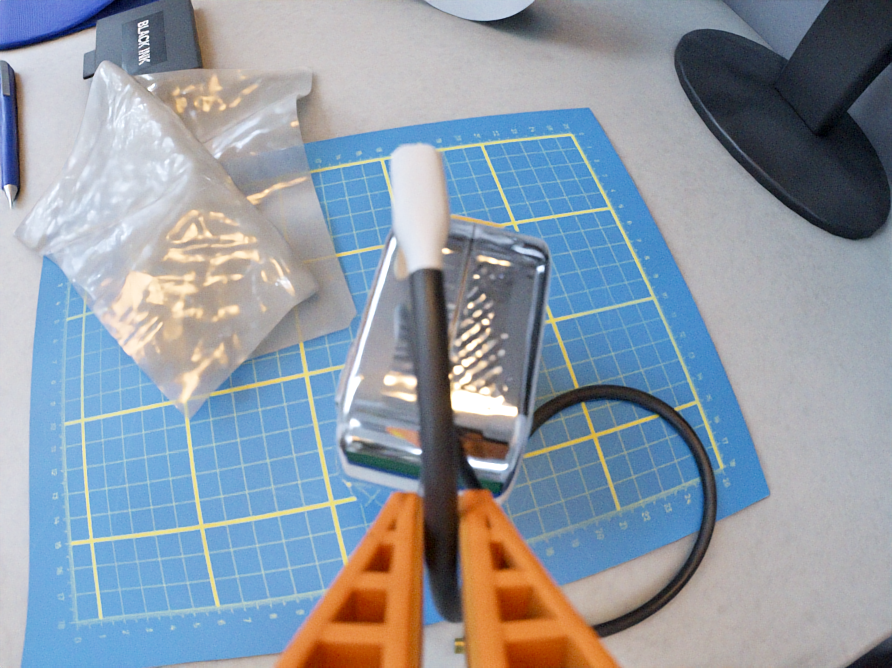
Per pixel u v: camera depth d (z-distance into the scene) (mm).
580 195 248
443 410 79
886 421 211
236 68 281
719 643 165
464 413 112
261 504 177
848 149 285
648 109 288
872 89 308
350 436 112
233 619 158
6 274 211
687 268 239
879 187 276
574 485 189
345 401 112
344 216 233
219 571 165
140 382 192
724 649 164
